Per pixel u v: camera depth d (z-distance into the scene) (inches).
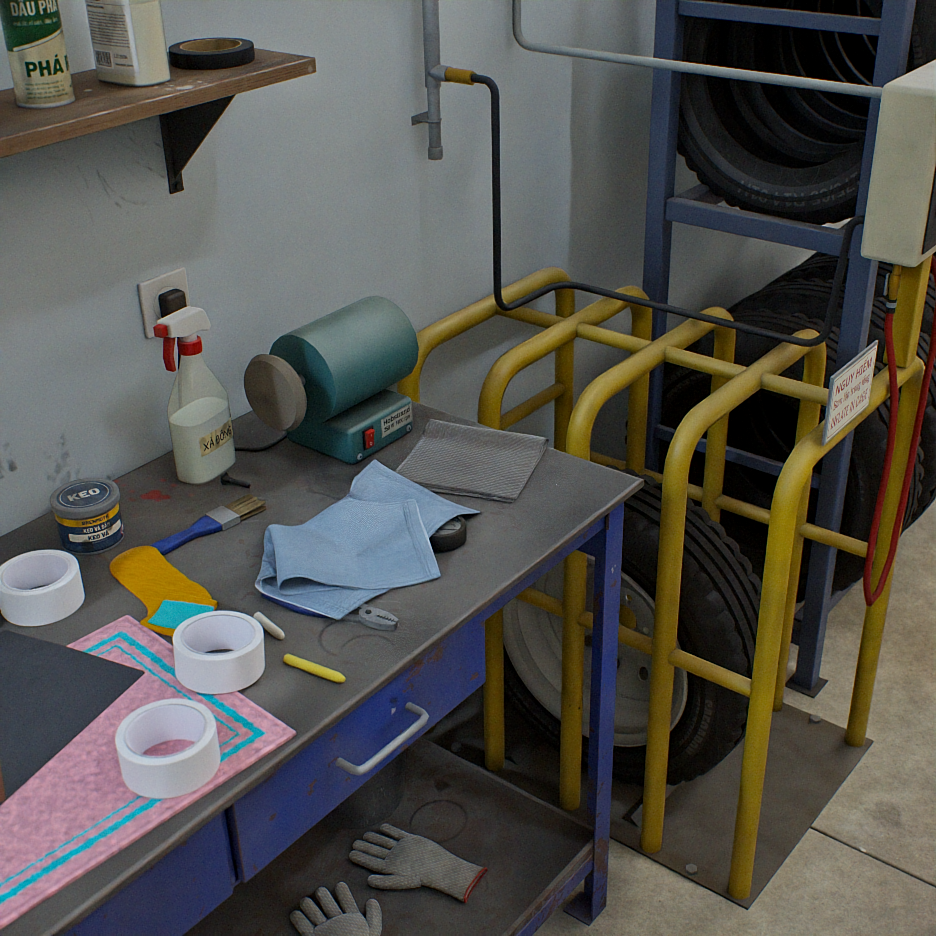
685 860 91.61
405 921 78.95
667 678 84.46
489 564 64.69
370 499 69.02
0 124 55.79
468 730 104.23
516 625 98.73
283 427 70.85
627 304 94.39
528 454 73.95
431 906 79.92
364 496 69.03
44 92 57.84
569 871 82.21
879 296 111.05
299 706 55.46
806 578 106.74
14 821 49.64
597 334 88.77
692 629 85.71
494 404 84.44
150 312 72.37
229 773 51.68
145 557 65.21
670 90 93.24
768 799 96.66
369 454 74.62
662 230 98.46
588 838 84.53
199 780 50.81
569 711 91.52
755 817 84.72
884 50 82.47
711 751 89.70
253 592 63.04
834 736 102.55
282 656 58.54
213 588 63.43
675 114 94.80
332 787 57.08
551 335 87.90
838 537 94.93
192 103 60.97
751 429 121.93
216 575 64.42
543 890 80.81
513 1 89.27
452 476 72.09
